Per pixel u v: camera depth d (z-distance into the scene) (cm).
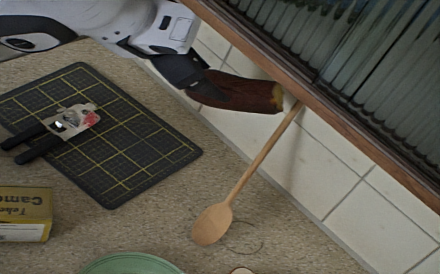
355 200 109.4
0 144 109.5
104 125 119.6
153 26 82.2
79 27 79.1
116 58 132.1
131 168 114.9
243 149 123.2
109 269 100.1
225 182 118.5
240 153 123.6
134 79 129.5
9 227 96.2
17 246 100.1
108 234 105.5
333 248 115.0
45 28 78.2
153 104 126.4
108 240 104.8
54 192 108.0
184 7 82.2
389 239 108.1
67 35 80.3
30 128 113.0
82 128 116.4
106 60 131.0
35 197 97.6
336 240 116.1
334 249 115.0
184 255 106.5
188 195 114.5
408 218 103.6
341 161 108.0
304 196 117.5
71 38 81.0
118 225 107.0
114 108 122.9
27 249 100.2
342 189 110.4
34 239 100.3
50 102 119.9
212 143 123.8
